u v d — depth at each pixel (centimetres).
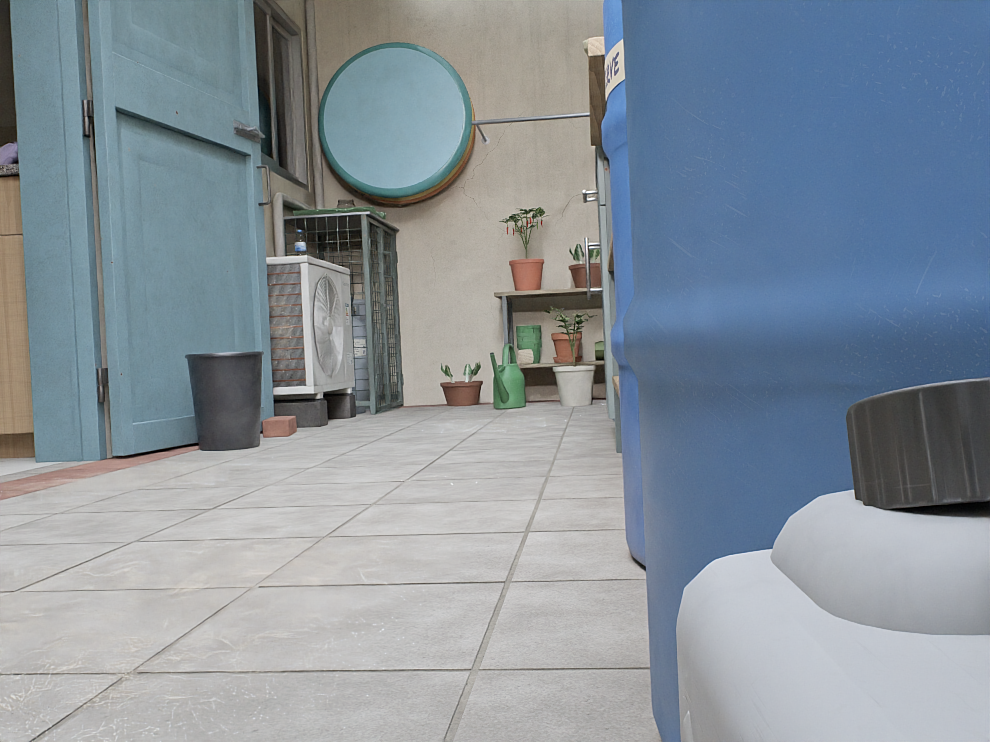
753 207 46.8
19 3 278.8
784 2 44.8
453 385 478.5
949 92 40.0
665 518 55.9
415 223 508.5
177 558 131.2
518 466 218.4
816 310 43.4
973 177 39.7
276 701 74.1
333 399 424.1
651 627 60.9
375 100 485.1
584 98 497.2
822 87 43.5
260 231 360.3
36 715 73.4
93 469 255.0
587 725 66.5
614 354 115.8
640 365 57.6
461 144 480.0
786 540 21.8
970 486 18.3
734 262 48.1
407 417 412.7
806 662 15.6
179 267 314.5
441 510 161.5
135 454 294.4
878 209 42.0
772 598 19.3
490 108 502.6
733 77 47.5
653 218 55.4
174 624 97.6
